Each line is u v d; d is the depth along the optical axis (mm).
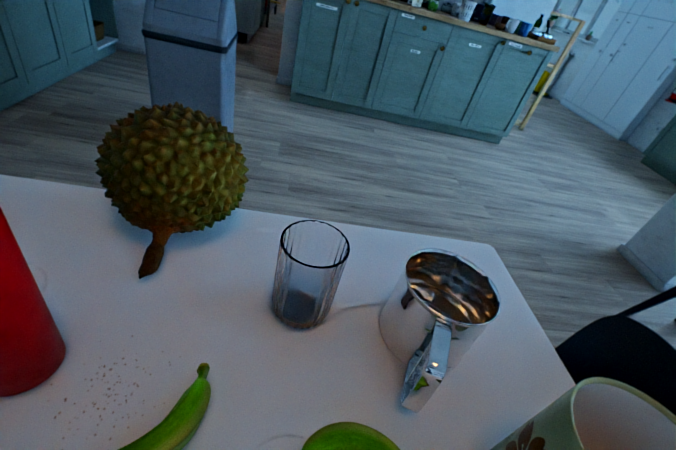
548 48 2731
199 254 404
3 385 243
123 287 348
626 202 2907
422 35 2635
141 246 394
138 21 2872
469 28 2607
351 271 440
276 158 2132
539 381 374
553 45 2741
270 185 1886
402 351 349
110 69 2611
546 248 2032
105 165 345
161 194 337
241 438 268
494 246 1922
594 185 3051
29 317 231
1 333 218
